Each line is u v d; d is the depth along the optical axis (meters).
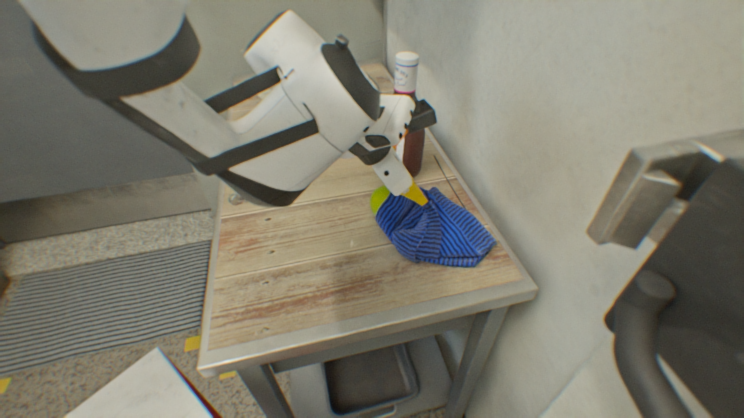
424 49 0.887
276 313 0.526
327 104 0.326
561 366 0.561
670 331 0.231
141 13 0.186
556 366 0.575
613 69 0.378
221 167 0.317
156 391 0.514
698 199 0.200
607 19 0.374
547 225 0.533
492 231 0.636
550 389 0.604
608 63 0.383
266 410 0.652
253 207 0.698
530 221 0.574
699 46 0.296
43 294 1.453
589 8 0.394
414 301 0.535
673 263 0.221
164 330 1.319
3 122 1.325
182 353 1.261
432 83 0.875
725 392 0.204
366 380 1.022
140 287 1.467
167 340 1.299
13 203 1.537
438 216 0.590
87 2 0.171
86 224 1.688
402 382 1.016
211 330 0.509
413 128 0.492
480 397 0.933
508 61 0.556
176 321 1.345
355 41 1.235
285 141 0.325
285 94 0.335
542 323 0.592
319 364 1.061
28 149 1.408
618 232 0.251
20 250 1.639
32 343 1.297
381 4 1.177
